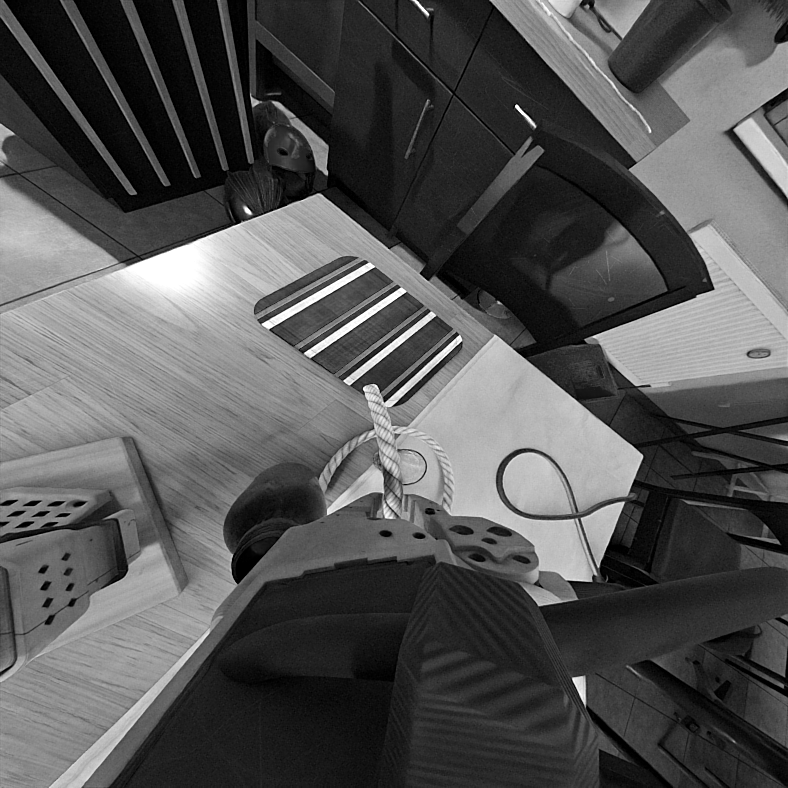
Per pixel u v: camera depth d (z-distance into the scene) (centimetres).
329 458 24.3
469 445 29.8
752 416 135.3
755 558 173.9
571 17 59.1
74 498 15.7
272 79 120.6
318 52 96.1
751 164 74.3
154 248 90.8
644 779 64.9
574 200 42.9
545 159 38.1
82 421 19.0
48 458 16.9
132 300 21.7
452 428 29.5
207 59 70.8
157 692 17.2
